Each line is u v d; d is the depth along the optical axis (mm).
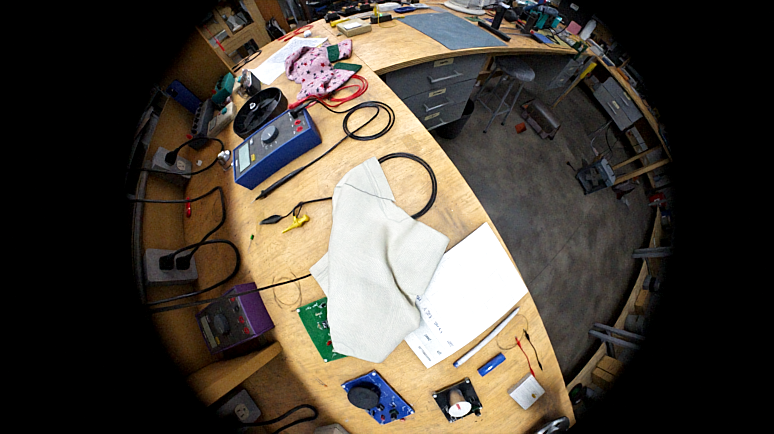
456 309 207
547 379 169
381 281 180
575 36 587
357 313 187
